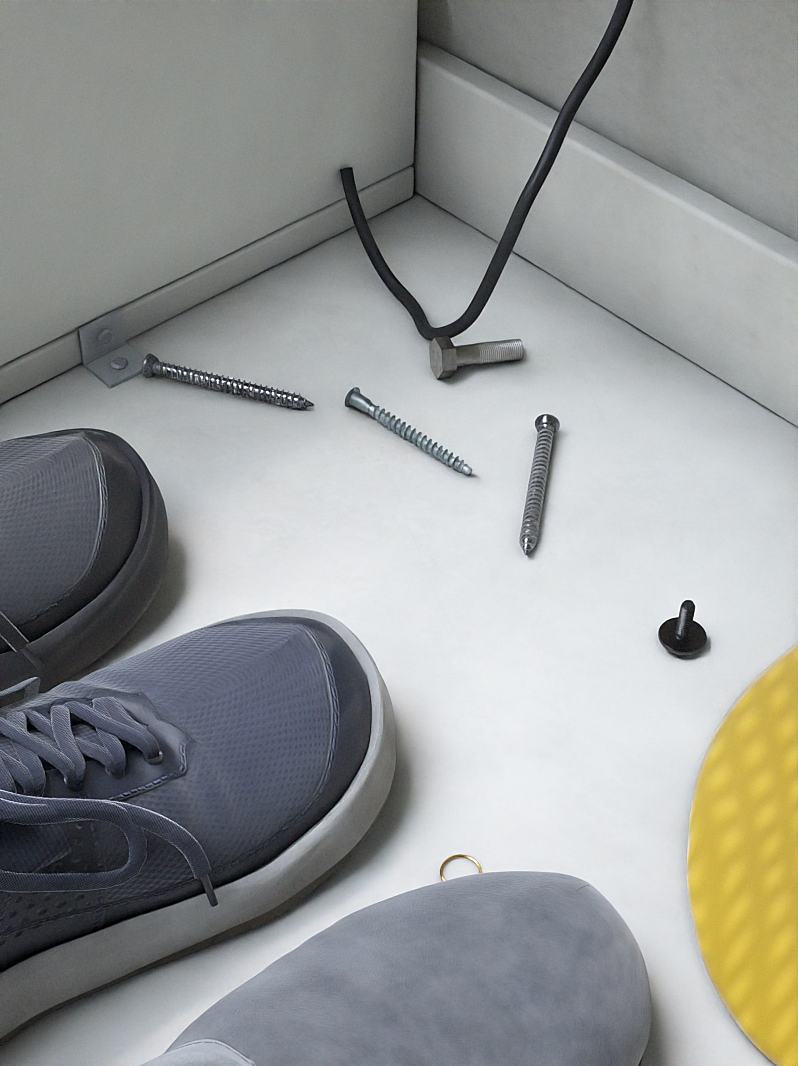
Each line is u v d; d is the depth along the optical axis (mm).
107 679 579
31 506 636
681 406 769
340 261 846
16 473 646
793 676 644
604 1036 496
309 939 514
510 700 644
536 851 594
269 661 579
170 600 679
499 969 496
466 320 760
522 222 719
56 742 531
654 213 761
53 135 700
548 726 635
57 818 504
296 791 560
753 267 730
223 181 783
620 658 659
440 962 495
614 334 806
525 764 622
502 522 713
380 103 829
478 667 655
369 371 784
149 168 747
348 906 577
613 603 680
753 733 624
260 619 604
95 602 638
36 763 510
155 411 762
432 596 682
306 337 802
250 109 770
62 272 745
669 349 799
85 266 752
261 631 592
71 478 647
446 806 608
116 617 648
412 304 811
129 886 533
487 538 706
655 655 661
